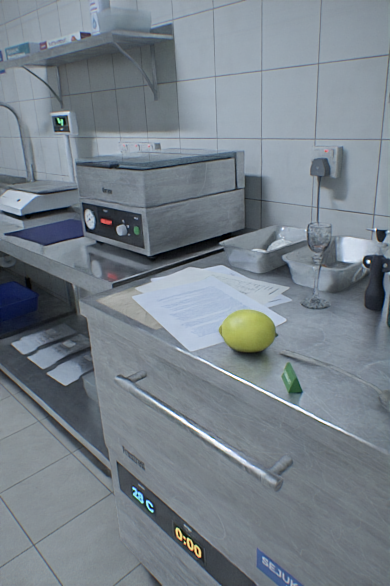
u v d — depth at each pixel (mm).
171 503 1024
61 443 1923
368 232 1280
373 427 577
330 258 1180
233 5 1395
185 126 1696
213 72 1526
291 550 739
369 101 1176
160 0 1609
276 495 728
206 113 1601
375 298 891
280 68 1338
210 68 1531
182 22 1564
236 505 820
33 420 2080
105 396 1105
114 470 1215
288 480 696
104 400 1116
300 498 687
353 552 637
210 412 798
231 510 836
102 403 1130
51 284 3040
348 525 629
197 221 1364
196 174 1317
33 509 1604
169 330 863
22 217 1956
